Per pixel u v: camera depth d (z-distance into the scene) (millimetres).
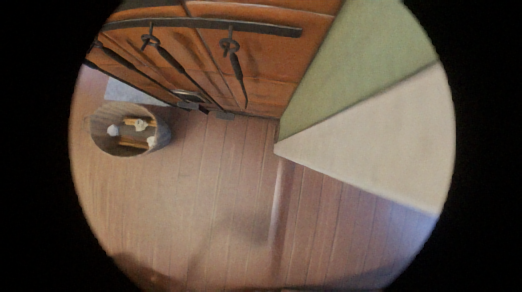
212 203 919
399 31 87
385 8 100
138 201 920
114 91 968
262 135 944
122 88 969
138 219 913
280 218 906
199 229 908
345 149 118
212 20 233
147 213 915
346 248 894
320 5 185
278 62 345
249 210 915
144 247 900
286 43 279
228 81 479
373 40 117
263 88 505
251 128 947
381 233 898
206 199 920
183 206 918
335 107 182
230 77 449
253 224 909
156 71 469
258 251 898
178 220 912
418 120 58
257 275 887
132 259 893
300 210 913
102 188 926
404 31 82
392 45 94
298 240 901
